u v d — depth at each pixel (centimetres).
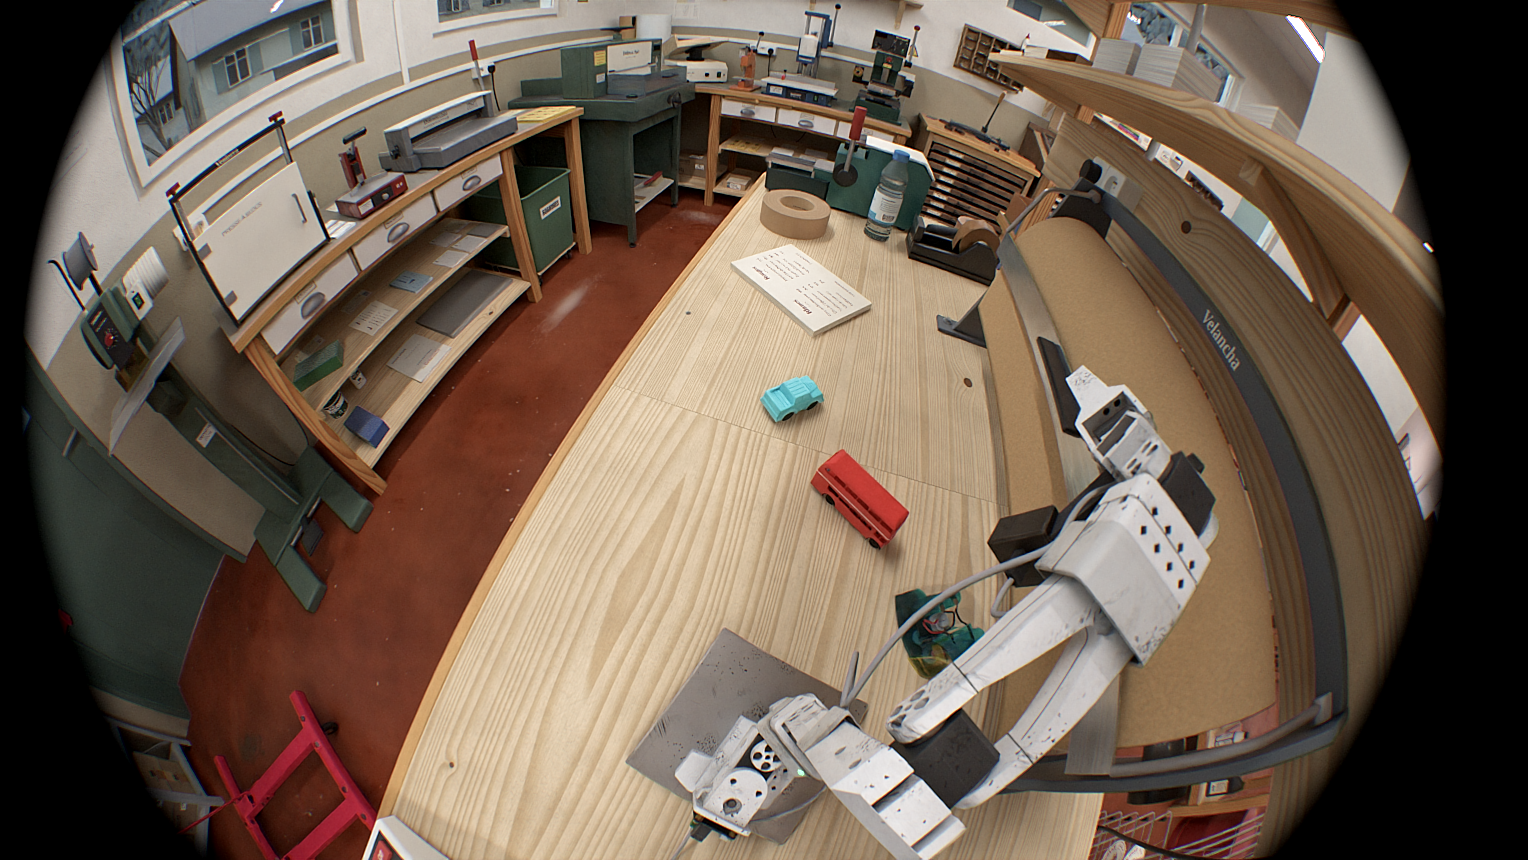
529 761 22.7
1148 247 28.9
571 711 26.8
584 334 182.0
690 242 241.8
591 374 167.1
